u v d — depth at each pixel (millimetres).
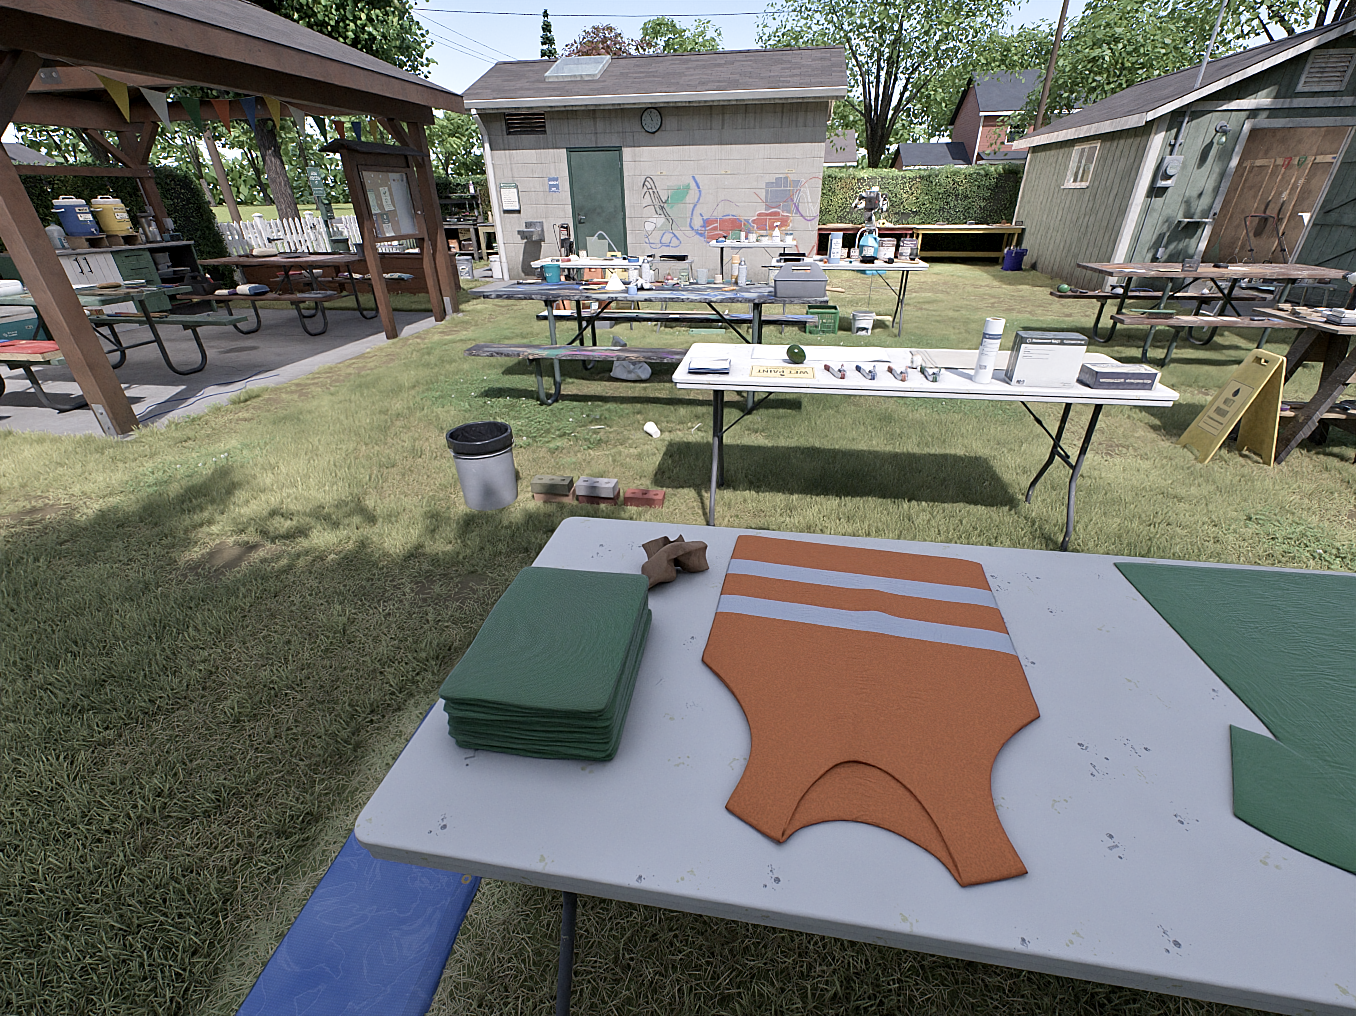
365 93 5684
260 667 1916
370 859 1368
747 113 8798
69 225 6363
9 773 1553
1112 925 575
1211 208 7489
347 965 1181
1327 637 929
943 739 761
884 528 2623
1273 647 911
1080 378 2175
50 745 1613
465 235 13072
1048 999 1102
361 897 1295
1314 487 2984
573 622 845
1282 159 8984
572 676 751
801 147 8893
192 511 2868
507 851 646
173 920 1248
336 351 5837
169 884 1291
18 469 3324
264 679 1842
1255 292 8419
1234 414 3153
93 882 1320
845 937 600
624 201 9648
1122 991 1114
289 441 3655
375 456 3432
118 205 6722
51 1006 1100
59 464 3330
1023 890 604
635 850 645
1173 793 699
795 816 674
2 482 3164
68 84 4860
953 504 2759
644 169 9376
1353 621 959
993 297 8333
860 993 1108
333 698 1813
